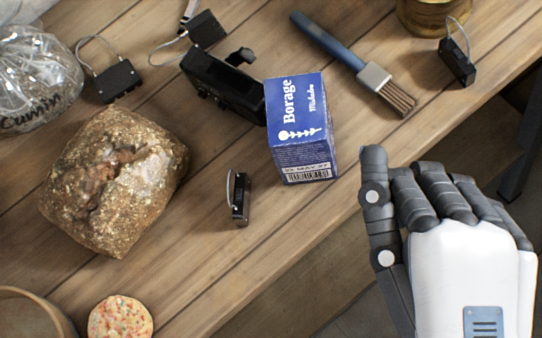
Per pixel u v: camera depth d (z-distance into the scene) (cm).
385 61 102.5
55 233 101.5
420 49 102.4
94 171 94.0
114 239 94.5
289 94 88.8
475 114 159.9
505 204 185.8
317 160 91.9
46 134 106.3
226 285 96.1
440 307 61.9
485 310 62.5
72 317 97.7
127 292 97.7
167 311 96.2
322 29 103.6
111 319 94.8
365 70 100.6
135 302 95.8
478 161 156.7
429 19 98.5
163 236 99.3
